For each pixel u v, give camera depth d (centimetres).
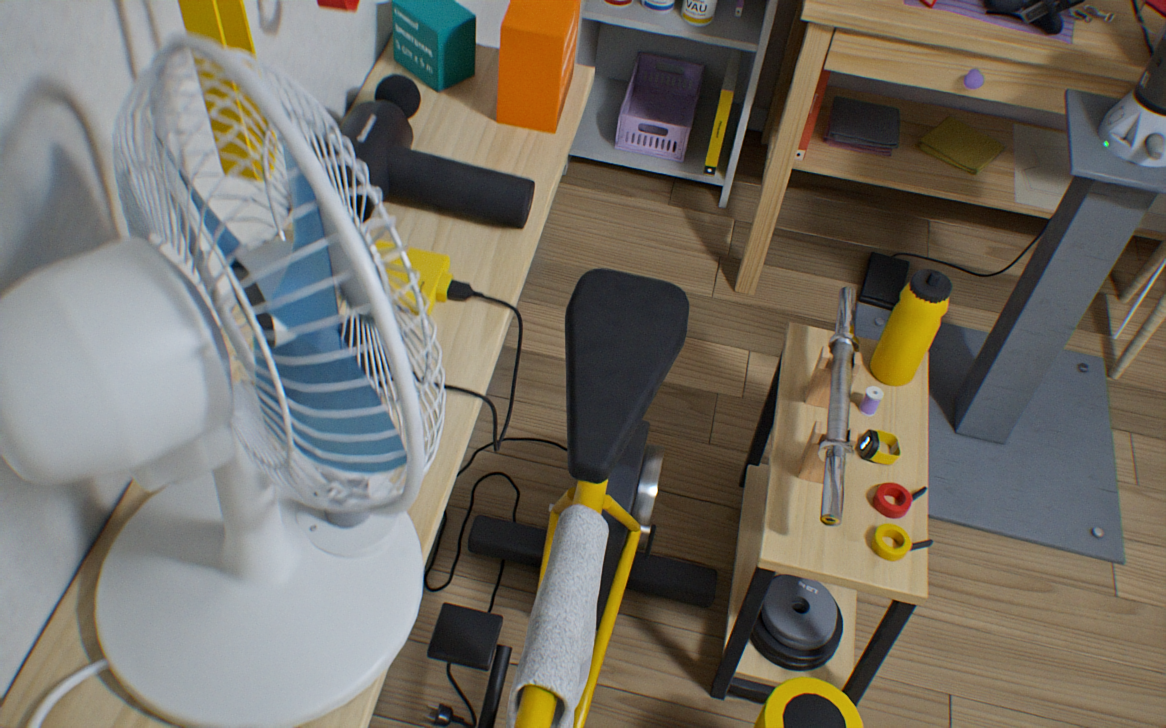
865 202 290.3
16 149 62.2
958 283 273.8
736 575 206.0
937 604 215.5
